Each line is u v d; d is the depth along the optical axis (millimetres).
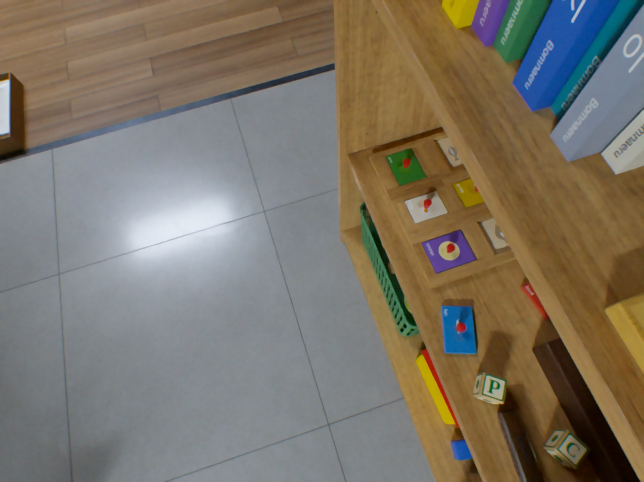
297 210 1161
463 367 590
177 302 1069
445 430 848
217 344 1020
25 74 1433
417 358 884
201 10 1522
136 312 1063
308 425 935
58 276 1114
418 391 881
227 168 1231
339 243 1114
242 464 910
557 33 272
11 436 955
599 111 260
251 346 1014
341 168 784
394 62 582
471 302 627
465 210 679
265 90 1348
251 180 1209
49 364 1019
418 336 927
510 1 313
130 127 1312
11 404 984
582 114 274
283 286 1073
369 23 509
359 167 735
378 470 892
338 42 521
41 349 1035
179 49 1445
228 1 1535
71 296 1089
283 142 1259
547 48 284
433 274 637
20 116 1335
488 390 544
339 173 809
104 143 1291
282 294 1064
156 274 1103
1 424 967
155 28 1495
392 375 971
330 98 1321
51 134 1317
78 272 1116
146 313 1061
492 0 323
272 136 1271
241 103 1330
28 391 995
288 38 1440
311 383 972
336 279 1073
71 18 1541
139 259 1123
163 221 1168
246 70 1388
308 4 1507
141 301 1074
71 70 1429
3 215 1202
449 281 635
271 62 1398
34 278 1115
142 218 1175
